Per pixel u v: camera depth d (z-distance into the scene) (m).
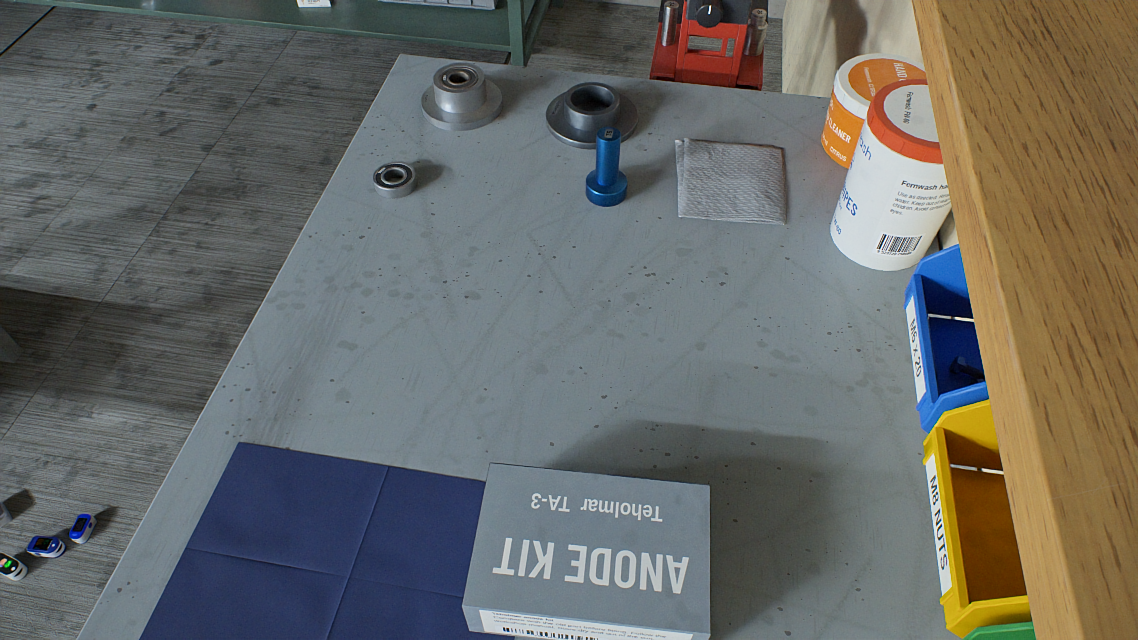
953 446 0.418
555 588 0.583
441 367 0.787
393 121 1.039
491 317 0.828
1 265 2.091
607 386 0.772
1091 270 0.278
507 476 0.640
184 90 2.590
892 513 0.688
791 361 0.792
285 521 0.682
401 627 0.625
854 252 0.870
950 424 0.403
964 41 0.371
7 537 1.610
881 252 0.849
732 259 0.881
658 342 0.807
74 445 1.746
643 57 2.715
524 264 0.876
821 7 2.010
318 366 0.787
